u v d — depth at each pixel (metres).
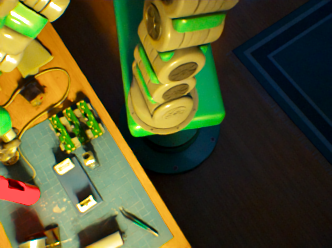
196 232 1.552
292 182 1.628
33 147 0.903
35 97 0.921
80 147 0.902
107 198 0.857
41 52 0.985
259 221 1.568
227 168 1.650
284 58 1.849
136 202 0.854
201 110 0.828
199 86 0.850
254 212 1.581
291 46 1.873
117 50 1.874
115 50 1.874
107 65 1.843
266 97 1.774
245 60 1.846
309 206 1.591
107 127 0.923
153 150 1.634
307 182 1.628
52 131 0.918
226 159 1.666
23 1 0.516
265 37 1.894
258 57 1.852
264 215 1.577
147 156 1.624
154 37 0.533
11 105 0.945
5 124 0.528
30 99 0.919
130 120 0.823
